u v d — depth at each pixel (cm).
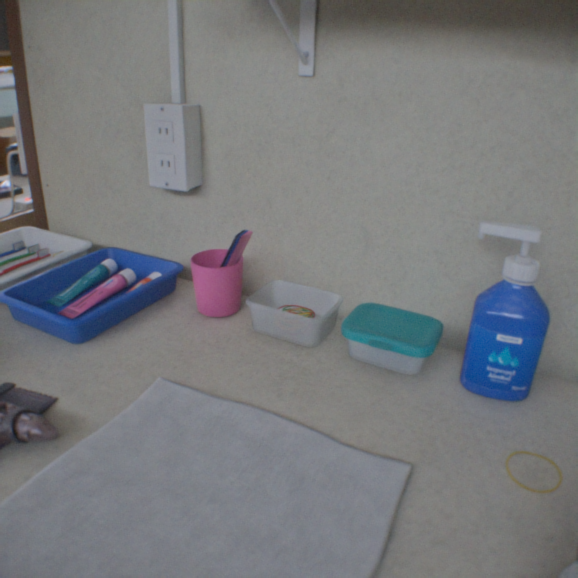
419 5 50.3
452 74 51.5
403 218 60.5
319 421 49.0
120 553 34.4
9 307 64.8
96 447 44.0
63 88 79.8
